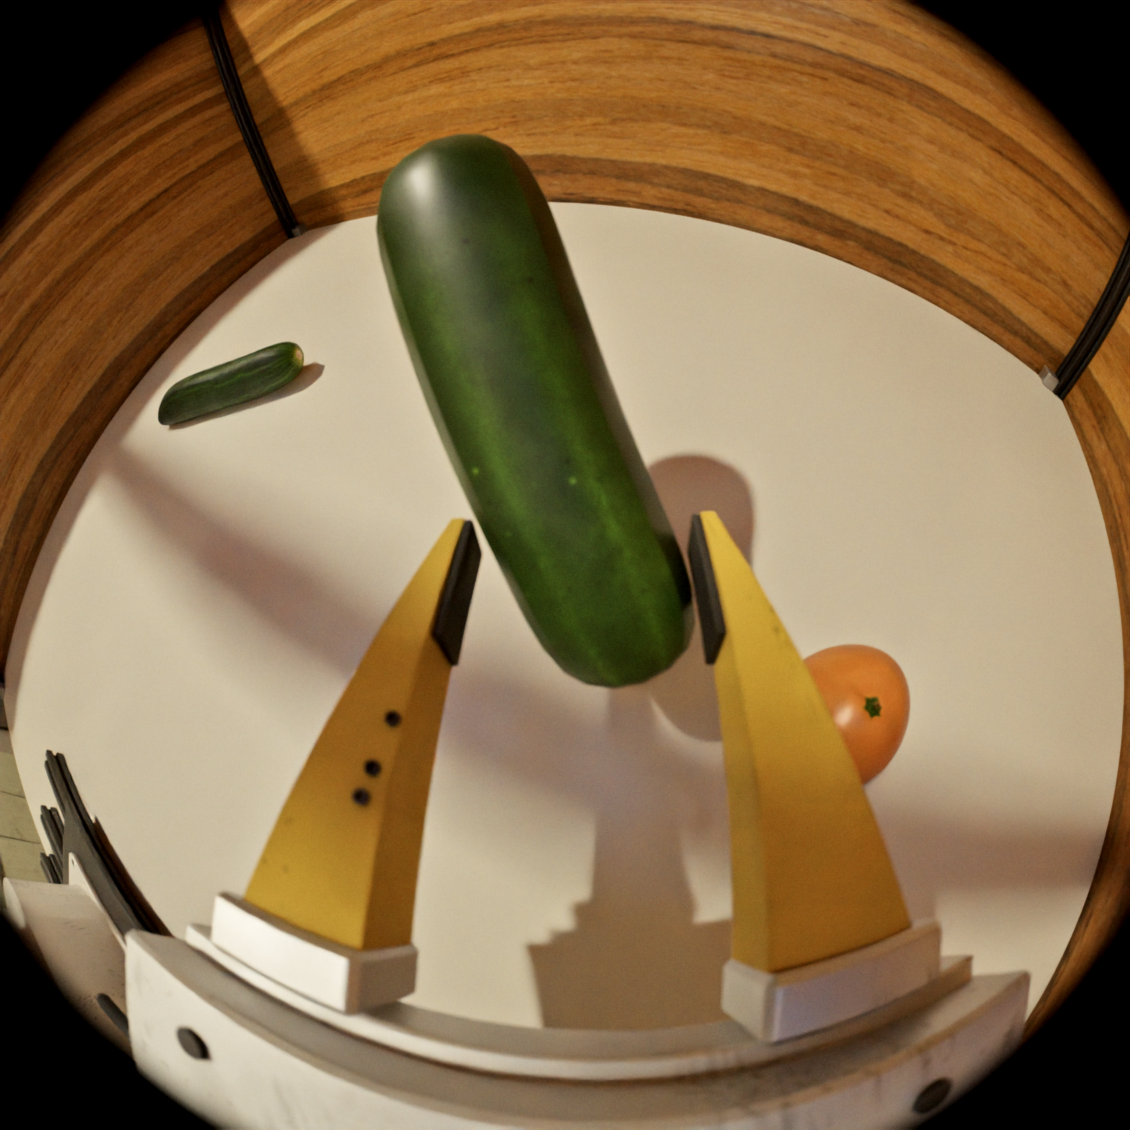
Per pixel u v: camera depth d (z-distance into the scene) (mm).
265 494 214
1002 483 175
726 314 244
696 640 160
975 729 125
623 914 118
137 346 325
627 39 158
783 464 190
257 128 265
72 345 218
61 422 246
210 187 284
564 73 209
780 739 57
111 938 61
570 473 82
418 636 77
